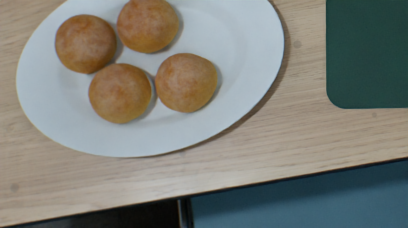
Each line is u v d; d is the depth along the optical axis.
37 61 0.878
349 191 1.135
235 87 0.871
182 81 0.833
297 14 0.907
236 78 0.876
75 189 0.854
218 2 0.899
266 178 0.855
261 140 0.866
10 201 0.851
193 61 0.847
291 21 0.904
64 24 0.857
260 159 0.860
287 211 1.128
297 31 0.901
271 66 0.870
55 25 0.889
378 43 0.893
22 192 0.854
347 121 0.871
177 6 0.907
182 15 0.905
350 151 0.862
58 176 0.858
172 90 0.835
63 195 0.852
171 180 0.855
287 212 1.127
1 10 0.913
